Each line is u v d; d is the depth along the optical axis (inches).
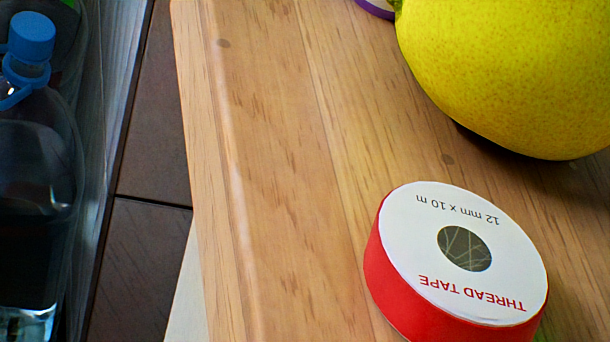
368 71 17.55
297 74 16.93
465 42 15.64
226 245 14.83
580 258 15.93
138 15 49.49
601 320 15.14
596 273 15.81
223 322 14.56
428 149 16.62
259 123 15.85
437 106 16.86
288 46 17.36
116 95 52.80
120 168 51.65
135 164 51.65
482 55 15.58
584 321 15.02
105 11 59.47
